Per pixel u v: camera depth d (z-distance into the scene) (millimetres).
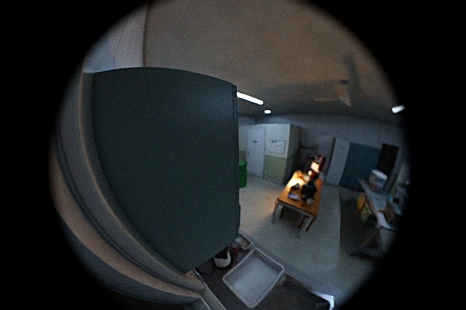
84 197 51
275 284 395
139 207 140
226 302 306
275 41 483
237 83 1495
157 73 109
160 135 147
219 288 411
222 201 294
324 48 342
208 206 260
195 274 411
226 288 412
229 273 489
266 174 3795
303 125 3620
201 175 224
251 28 375
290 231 1586
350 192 2103
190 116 174
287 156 3010
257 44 565
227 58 811
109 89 66
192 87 159
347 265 488
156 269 139
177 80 136
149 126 131
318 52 430
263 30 379
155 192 160
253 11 207
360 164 1844
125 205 121
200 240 268
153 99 122
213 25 344
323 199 2226
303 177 2285
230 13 236
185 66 861
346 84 660
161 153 156
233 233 397
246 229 1802
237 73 1160
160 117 139
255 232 1710
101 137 79
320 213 1798
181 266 233
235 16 263
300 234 1375
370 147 1440
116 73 63
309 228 1522
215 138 226
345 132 2311
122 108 92
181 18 221
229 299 329
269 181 3659
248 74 1181
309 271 755
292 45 476
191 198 218
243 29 393
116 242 83
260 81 1385
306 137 3667
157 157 152
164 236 183
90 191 59
